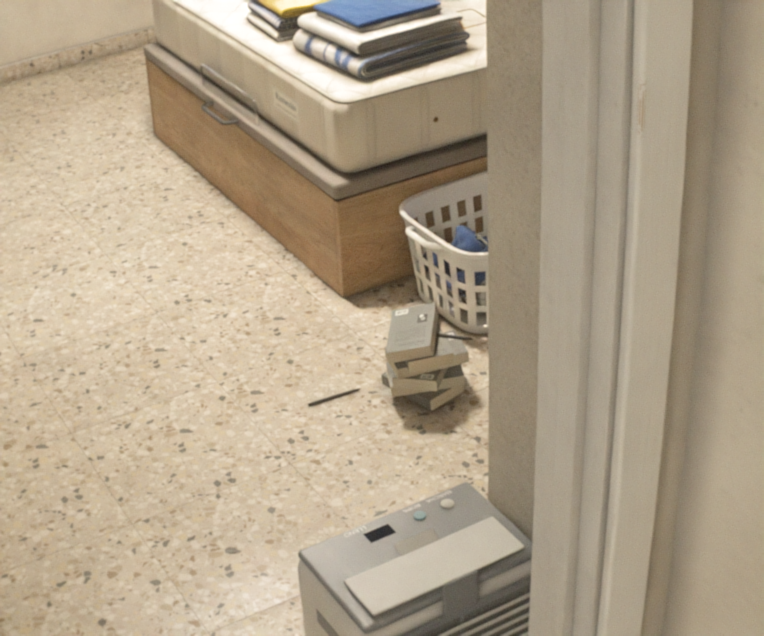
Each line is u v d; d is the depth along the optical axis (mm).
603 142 1025
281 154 3770
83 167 4529
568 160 1052
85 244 4054
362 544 2085
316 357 3478
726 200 1067
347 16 3569
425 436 3175
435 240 3436
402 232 3719
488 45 1823
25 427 3259
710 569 1241
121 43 5468
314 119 3592
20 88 5207
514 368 2038
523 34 1741
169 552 2854
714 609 1253
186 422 3257
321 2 3817
